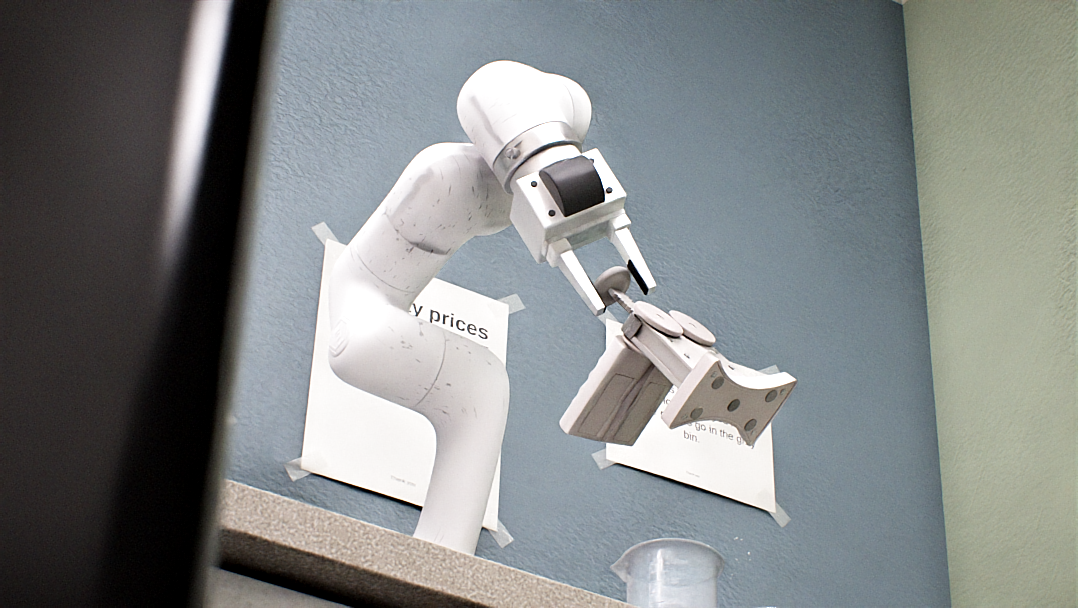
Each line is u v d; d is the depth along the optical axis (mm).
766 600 2451
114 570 181
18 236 196
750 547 2477
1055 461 2512
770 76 2894
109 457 187
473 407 2069
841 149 2895
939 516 2654
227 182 206
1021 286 2671
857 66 2998
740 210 2739
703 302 2628
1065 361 2553
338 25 2545
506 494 2338
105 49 210
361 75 2526
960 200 2840
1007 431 2605
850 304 2758
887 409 2699
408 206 2039
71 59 208
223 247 202
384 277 2076
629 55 2774
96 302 195
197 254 201
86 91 207
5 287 193
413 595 1459
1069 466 2488
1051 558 2464
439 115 2557
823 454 2606
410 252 2058
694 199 2707
